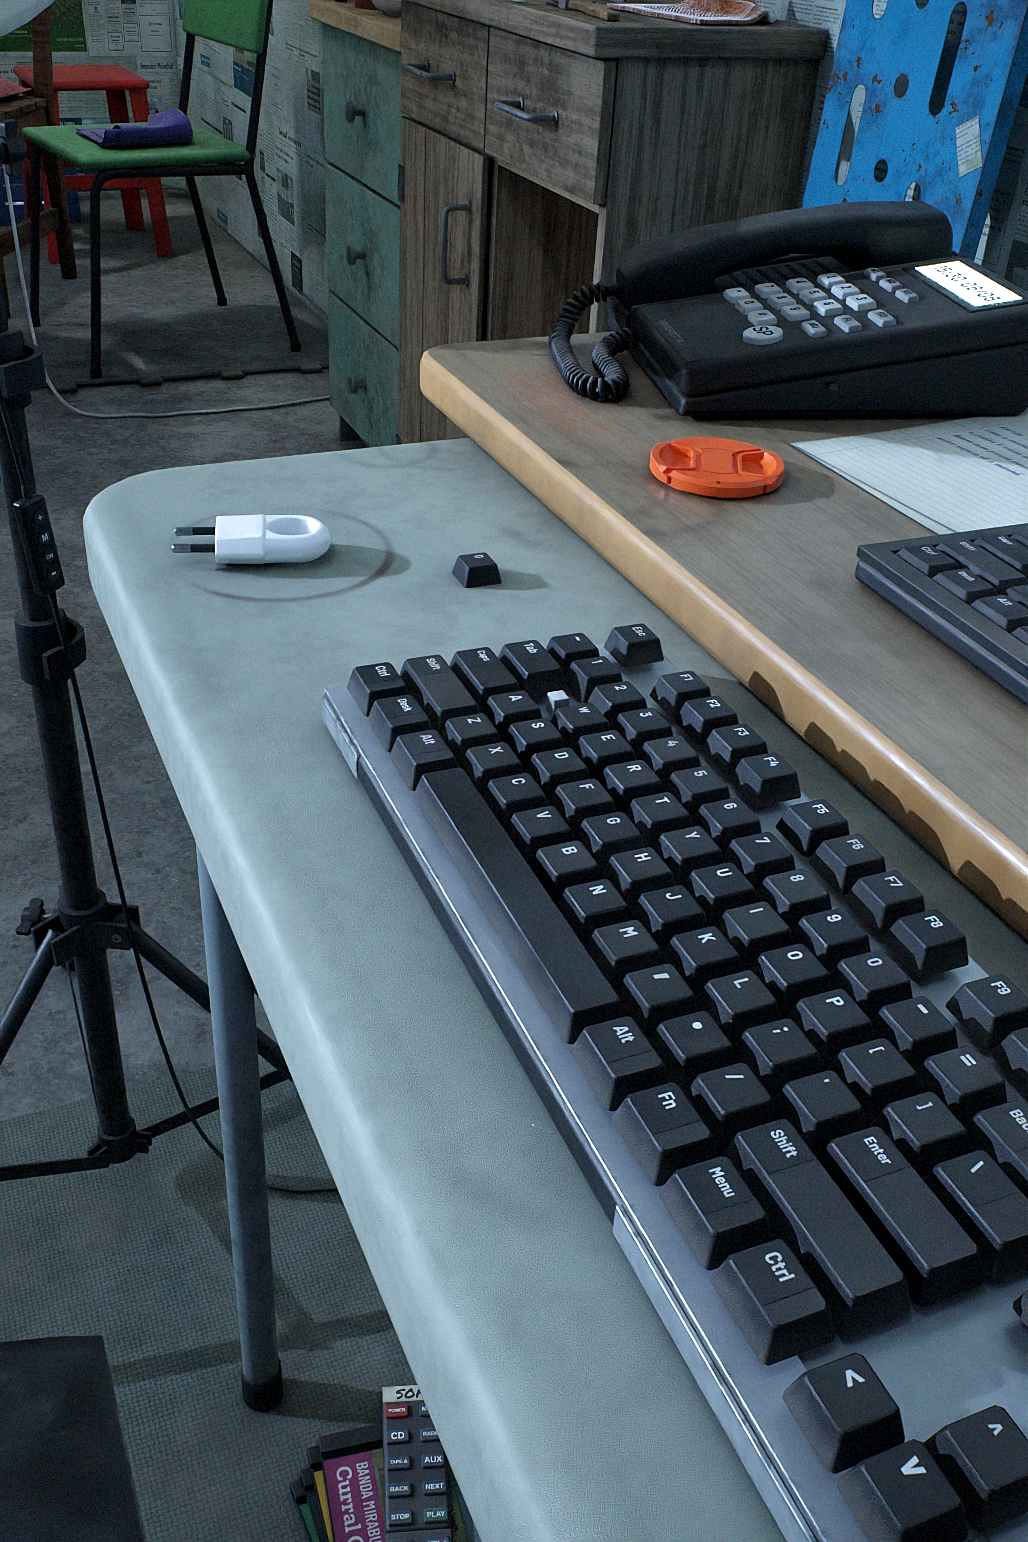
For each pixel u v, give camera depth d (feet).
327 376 10.218
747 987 1.161
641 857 1.305
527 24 5.098
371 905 1.366
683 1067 1.092
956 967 1.239
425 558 2.042
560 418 2.335
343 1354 3.587
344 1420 3.437
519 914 1.226
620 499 2.055
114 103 12.922
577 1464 0.900
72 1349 2.053
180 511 2.136
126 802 5.597
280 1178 4.048
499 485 2.294
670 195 5.122
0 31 2.475
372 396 8.175
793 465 2.213
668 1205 0.997
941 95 4.558
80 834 3.329
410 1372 3.555
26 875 5.174
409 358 7.061
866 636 1.727
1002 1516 0.818
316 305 11.381
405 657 1.789
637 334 2.580
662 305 2.571
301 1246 3.856
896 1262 0.961
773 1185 0.989
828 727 1.602
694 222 5.219
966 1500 0.822
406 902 1.372
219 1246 3.842
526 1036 1.162
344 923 1.341
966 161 4.202
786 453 2.257
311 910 1.353
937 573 1.771
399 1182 1.087
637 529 1.967
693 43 4.822
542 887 1.260
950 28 4.471
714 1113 1.051
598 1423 0.925
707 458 2.153
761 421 2.382
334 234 8.280
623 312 2.631
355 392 8.236
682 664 1.813
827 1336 0.913
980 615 1.671
